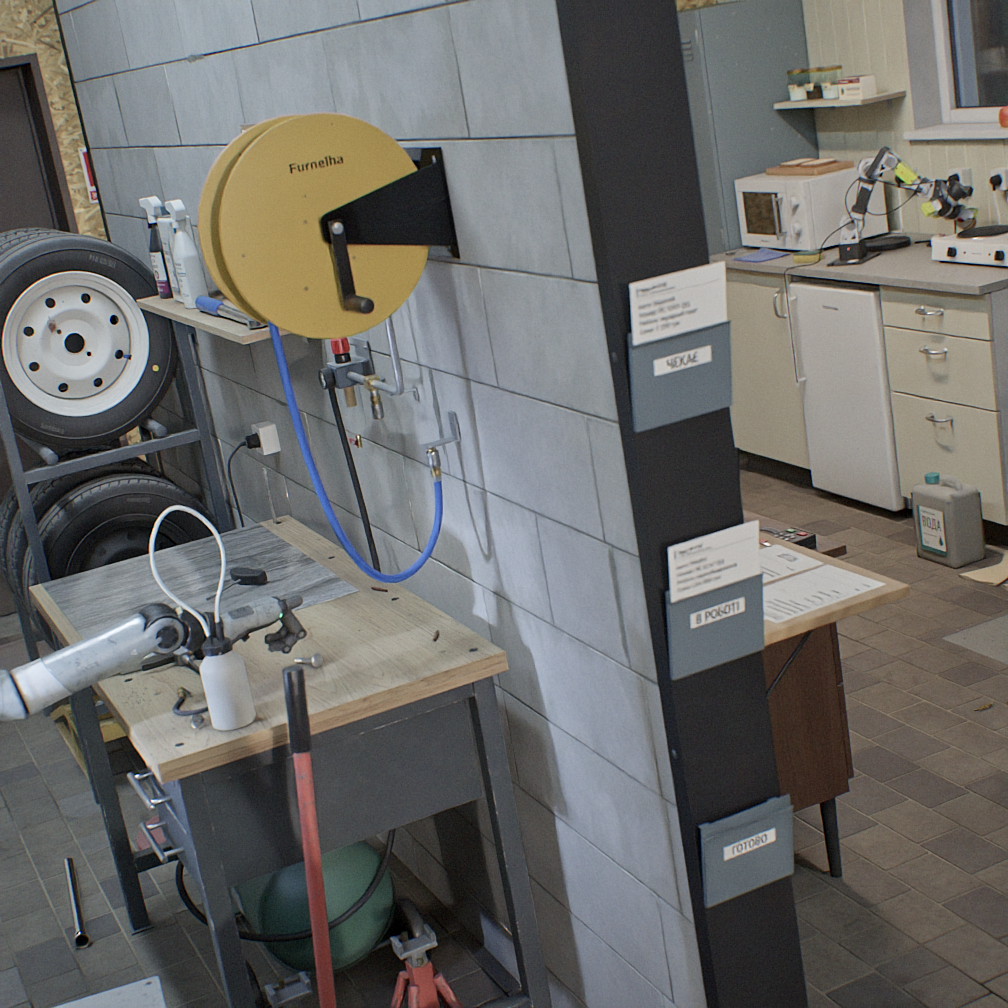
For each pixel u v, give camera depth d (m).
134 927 3.967
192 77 3.933
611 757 2.721
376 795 2.933
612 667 2.619
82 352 4.603
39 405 4.544
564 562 2.686
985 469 5.382
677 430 2.359
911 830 3.817
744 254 6.483
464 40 2.503
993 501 5.388
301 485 4.013
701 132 6.561
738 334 6.535
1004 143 5.745
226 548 3.806
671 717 2.465
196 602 3.455
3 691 2.697
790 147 6.660
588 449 2.490
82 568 4.702
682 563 2.357
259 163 2.606
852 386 5.900
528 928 3.061
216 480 4.684
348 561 3.558
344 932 3.378
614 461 2.419
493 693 2.939
